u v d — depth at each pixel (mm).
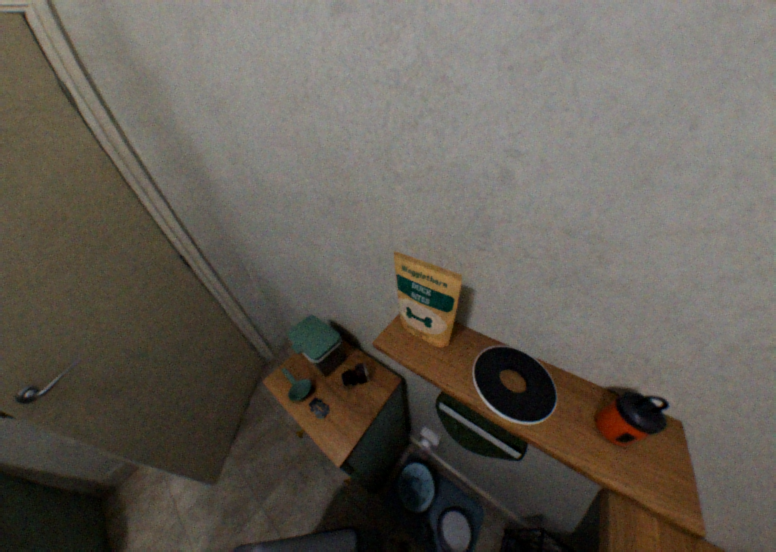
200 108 588
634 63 149
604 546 363
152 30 522
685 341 222
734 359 202
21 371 502
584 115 181
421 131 272
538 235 257
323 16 261
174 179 940
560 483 531
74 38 591
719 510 297
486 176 256
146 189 867
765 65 115
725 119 137
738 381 208
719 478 273
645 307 229
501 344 382
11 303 497
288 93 366
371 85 276
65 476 873
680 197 172
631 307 237
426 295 332
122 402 742
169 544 891
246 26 338
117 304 764
